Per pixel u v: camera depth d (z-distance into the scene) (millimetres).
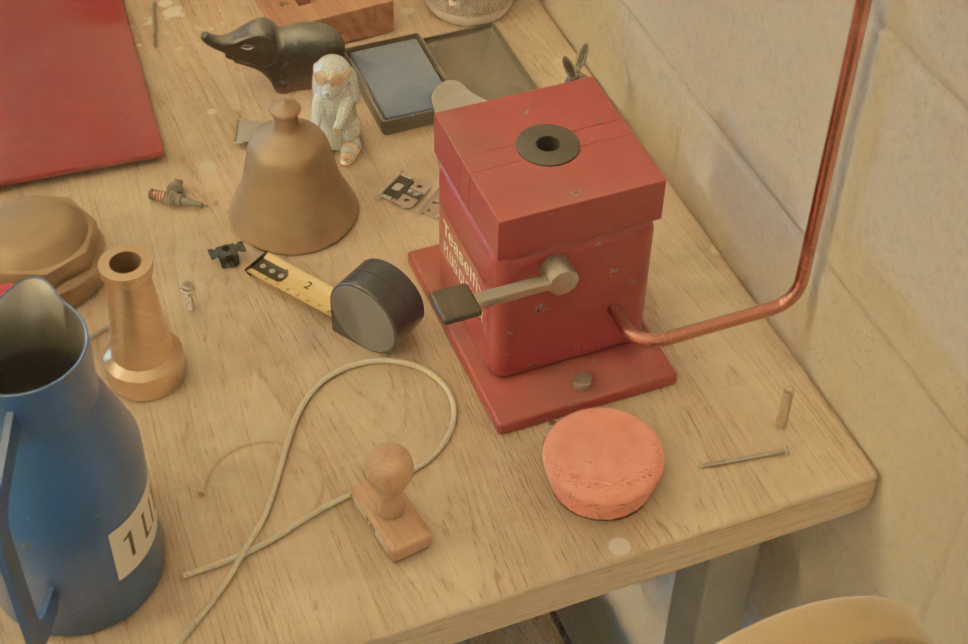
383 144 1344
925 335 1011
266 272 1222
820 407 1149
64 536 929
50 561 943
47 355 952
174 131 1350
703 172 1259
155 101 1378
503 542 1060
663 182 1059
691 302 1220
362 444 1116
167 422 1126
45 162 1298
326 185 1234
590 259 1085
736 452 1118
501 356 1122
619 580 1071
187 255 1245
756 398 1153
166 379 1131
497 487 1092
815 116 1070
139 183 1303
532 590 1038
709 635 1277
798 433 1131
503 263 1060
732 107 1182
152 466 1099
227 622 1012
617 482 1053
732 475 1103
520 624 1810
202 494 1083
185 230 1265
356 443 1117
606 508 1055
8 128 1327
